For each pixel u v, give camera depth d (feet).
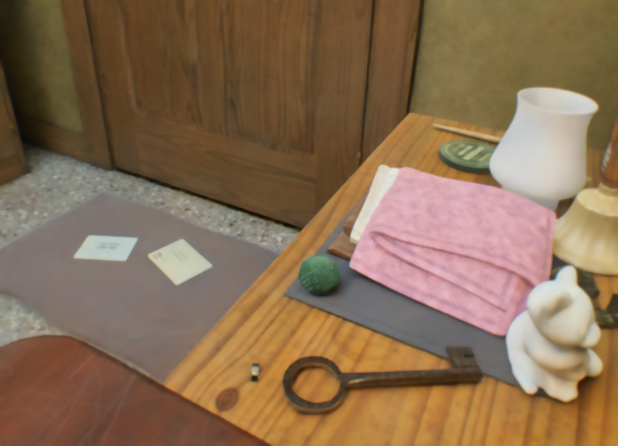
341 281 1.446
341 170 4.569
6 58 6.372
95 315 4.016
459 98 3.791
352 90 4.195
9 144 5.776
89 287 4.317
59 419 0.564
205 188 5.543
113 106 5.740
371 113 4.129
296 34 4.249
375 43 3.883
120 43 5.286
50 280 4.377
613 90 3.286
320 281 1.349
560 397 1.101
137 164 5.946
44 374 0.616
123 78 5.475
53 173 6.100
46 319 3.991
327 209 1.787
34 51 6.040
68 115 6.217
